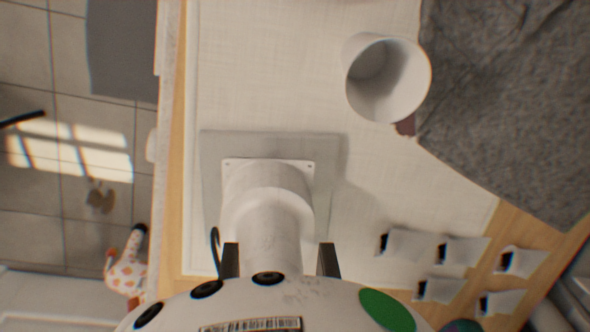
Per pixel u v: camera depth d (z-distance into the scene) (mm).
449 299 715
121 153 1654
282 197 473
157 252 672
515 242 662
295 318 64
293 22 464
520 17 457
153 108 1568
